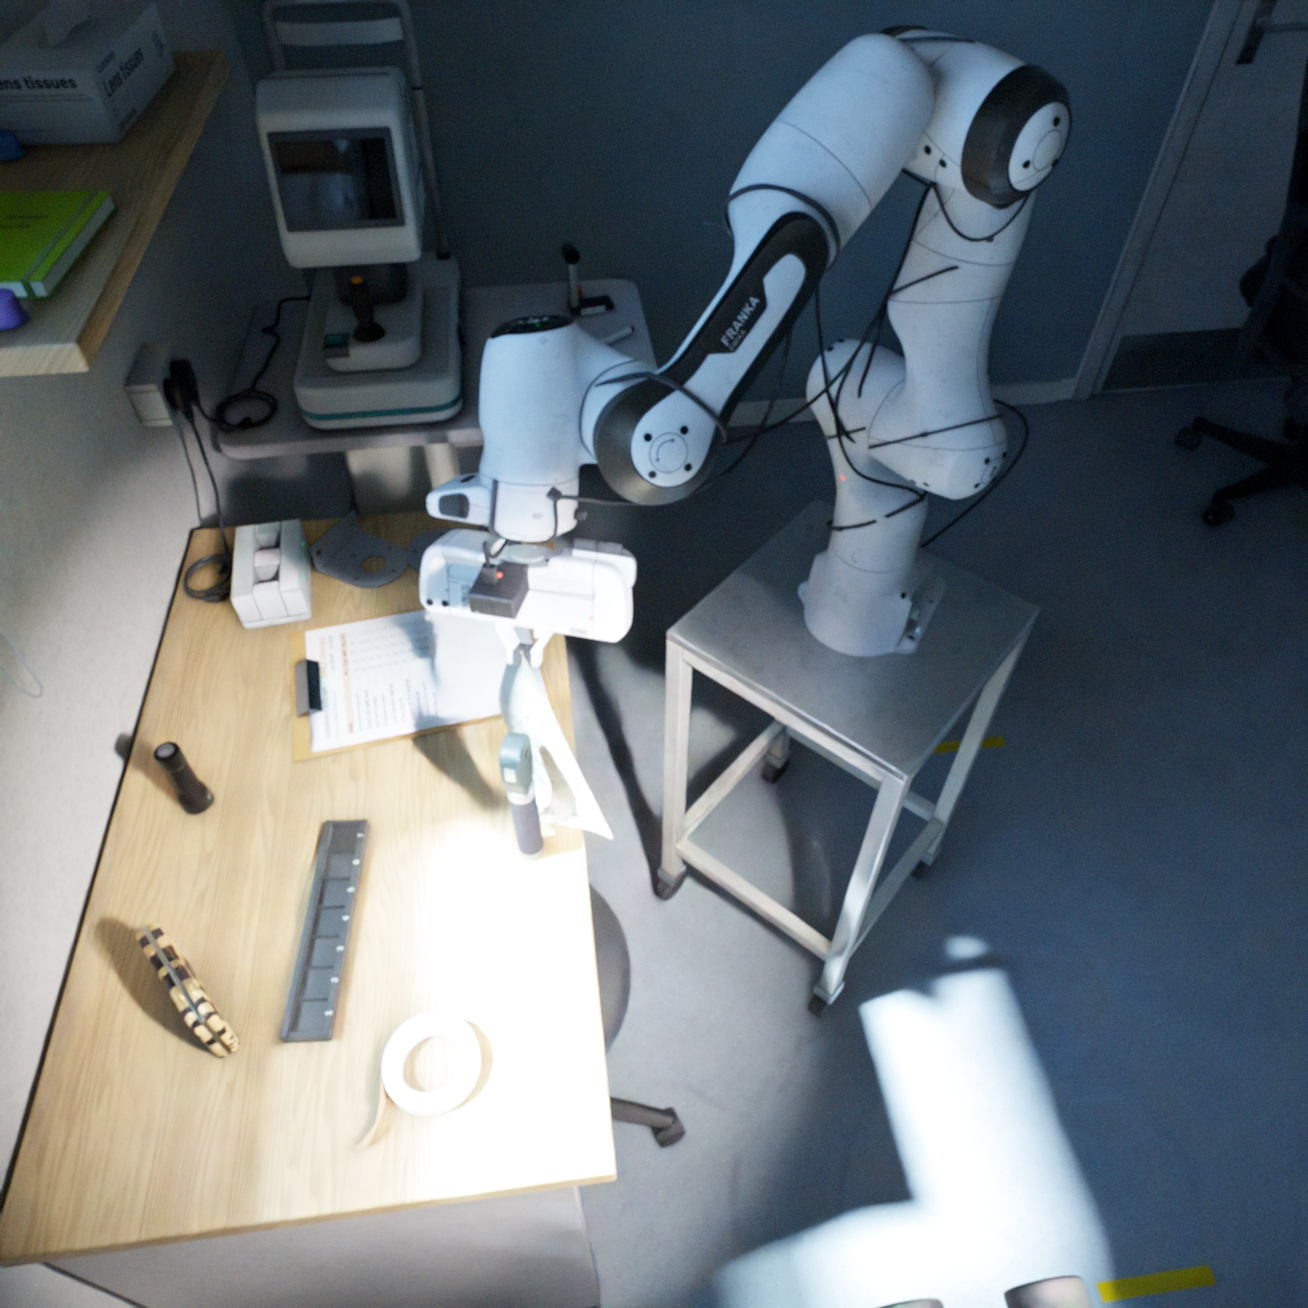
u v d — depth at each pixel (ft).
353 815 3.754
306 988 3.273
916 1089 5.398
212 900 3.511
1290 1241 4.907
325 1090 3.071
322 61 6.887
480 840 3.680
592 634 2.969
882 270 8.624
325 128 4.464
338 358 4.997
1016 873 6.300
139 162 3.201
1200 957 5.918
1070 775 6.816
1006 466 9.188
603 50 7.064
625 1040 5.576
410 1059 3.136
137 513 4.342
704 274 8.435
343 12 6.688
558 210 7.869
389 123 4.485
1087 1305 1.451
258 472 6.221
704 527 8.590
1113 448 9.381
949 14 7.185
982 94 2.598
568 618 2.963
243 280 6.292
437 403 5.134
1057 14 7.279
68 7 3.392
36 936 3.237
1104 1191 5.058
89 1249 2.791
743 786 6.749
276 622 4.416
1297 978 5.830
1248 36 7.569
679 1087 5.403
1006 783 6.770
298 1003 3.239
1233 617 7.857
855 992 5.768
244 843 3.670
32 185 3.079
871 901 5.435
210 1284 3.411
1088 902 6.162
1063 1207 5.008
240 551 4.468
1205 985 5.800
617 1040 5.576
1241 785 6.762
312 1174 2.910
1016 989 5.782
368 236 4.718
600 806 6.637
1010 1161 5.153
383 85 4.505
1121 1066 5.483
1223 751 6.958
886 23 7.174
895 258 8.556
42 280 2.563
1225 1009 5.703
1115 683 7.385
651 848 6.419
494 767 3.906
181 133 3.373
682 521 8.644
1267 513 8.732
